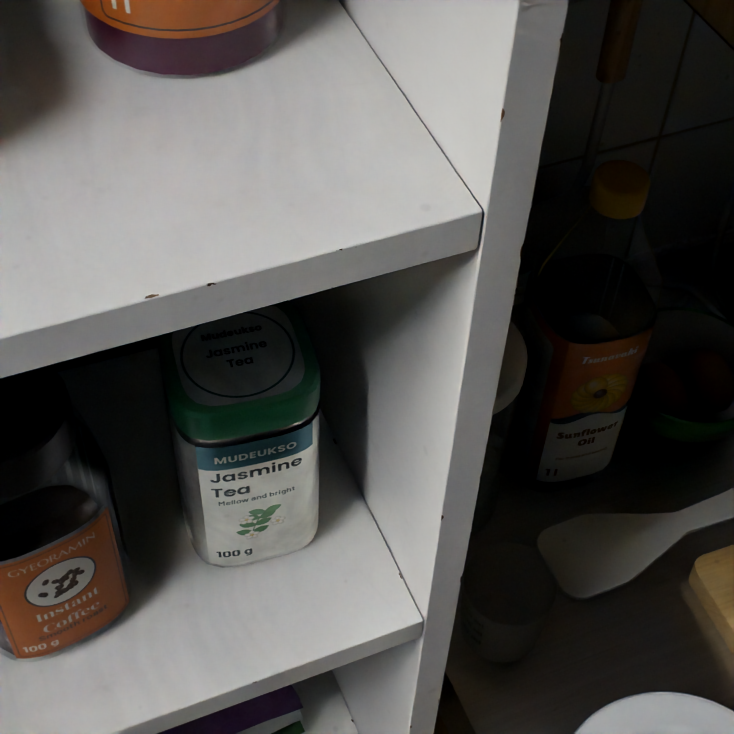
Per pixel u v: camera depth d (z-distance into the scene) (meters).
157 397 0.698
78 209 0.391
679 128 0.995
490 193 0.393
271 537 0.612
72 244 0.380
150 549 0.632
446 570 0.580
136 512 0.646
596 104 0.870
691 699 0.816
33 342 0.361
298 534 0.620
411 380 0.524
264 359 0.551
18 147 0.410
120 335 0.373
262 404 0.532
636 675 0.844
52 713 0.571
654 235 1.091
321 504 0.654
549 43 0.355
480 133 0.386
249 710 0.812
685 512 0.929
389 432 0.579
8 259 0.375
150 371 0.710
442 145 0.419
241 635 0.602
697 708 0.812
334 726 0.865
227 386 0.539
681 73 0.947
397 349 0.531
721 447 0.978
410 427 0.545
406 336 0.514
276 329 0.563
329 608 0.613
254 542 0.611
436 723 0.905
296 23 0.463
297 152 0.414
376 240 0.388
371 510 0.654
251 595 0.616
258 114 0.426
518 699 0.829
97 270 0.373
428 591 0.591
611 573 0.890
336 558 0.633
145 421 0.686
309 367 0.547
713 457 0.971
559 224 0.984
